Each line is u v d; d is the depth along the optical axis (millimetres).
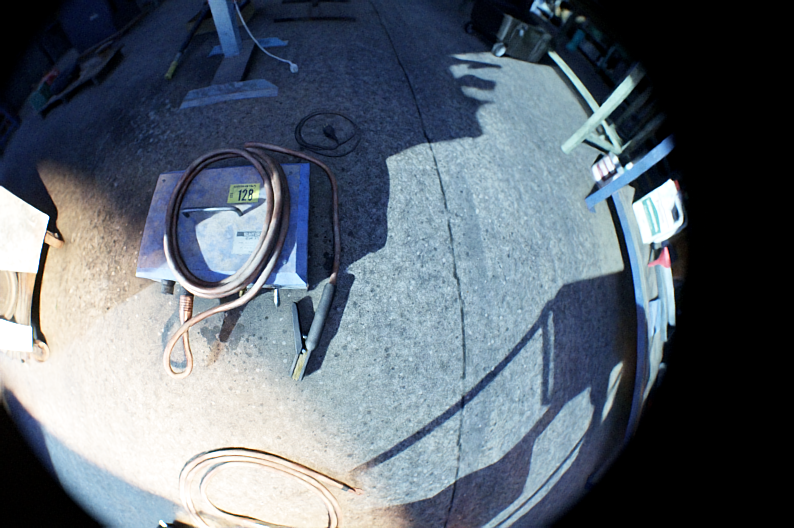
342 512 405
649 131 421
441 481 438
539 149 824
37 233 489
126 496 341
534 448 439
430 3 1385
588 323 574
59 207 695
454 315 603
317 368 560
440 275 638
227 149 571
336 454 483
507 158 787
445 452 474
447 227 684
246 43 925
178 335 495
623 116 643
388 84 887
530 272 642
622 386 449
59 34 1347
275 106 828
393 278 635
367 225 680
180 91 884
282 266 502
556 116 941
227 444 479
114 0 975
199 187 559
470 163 765
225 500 408
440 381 546
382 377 553
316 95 850
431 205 705
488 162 772
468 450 469
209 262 501
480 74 982
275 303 558
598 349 535
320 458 478
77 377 485
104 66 939
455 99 881
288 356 568
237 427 499
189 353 512
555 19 2182
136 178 730
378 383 548
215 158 579
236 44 825
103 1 856
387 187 721
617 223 726
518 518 315
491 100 906
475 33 1211
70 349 515
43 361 446
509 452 449
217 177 568
